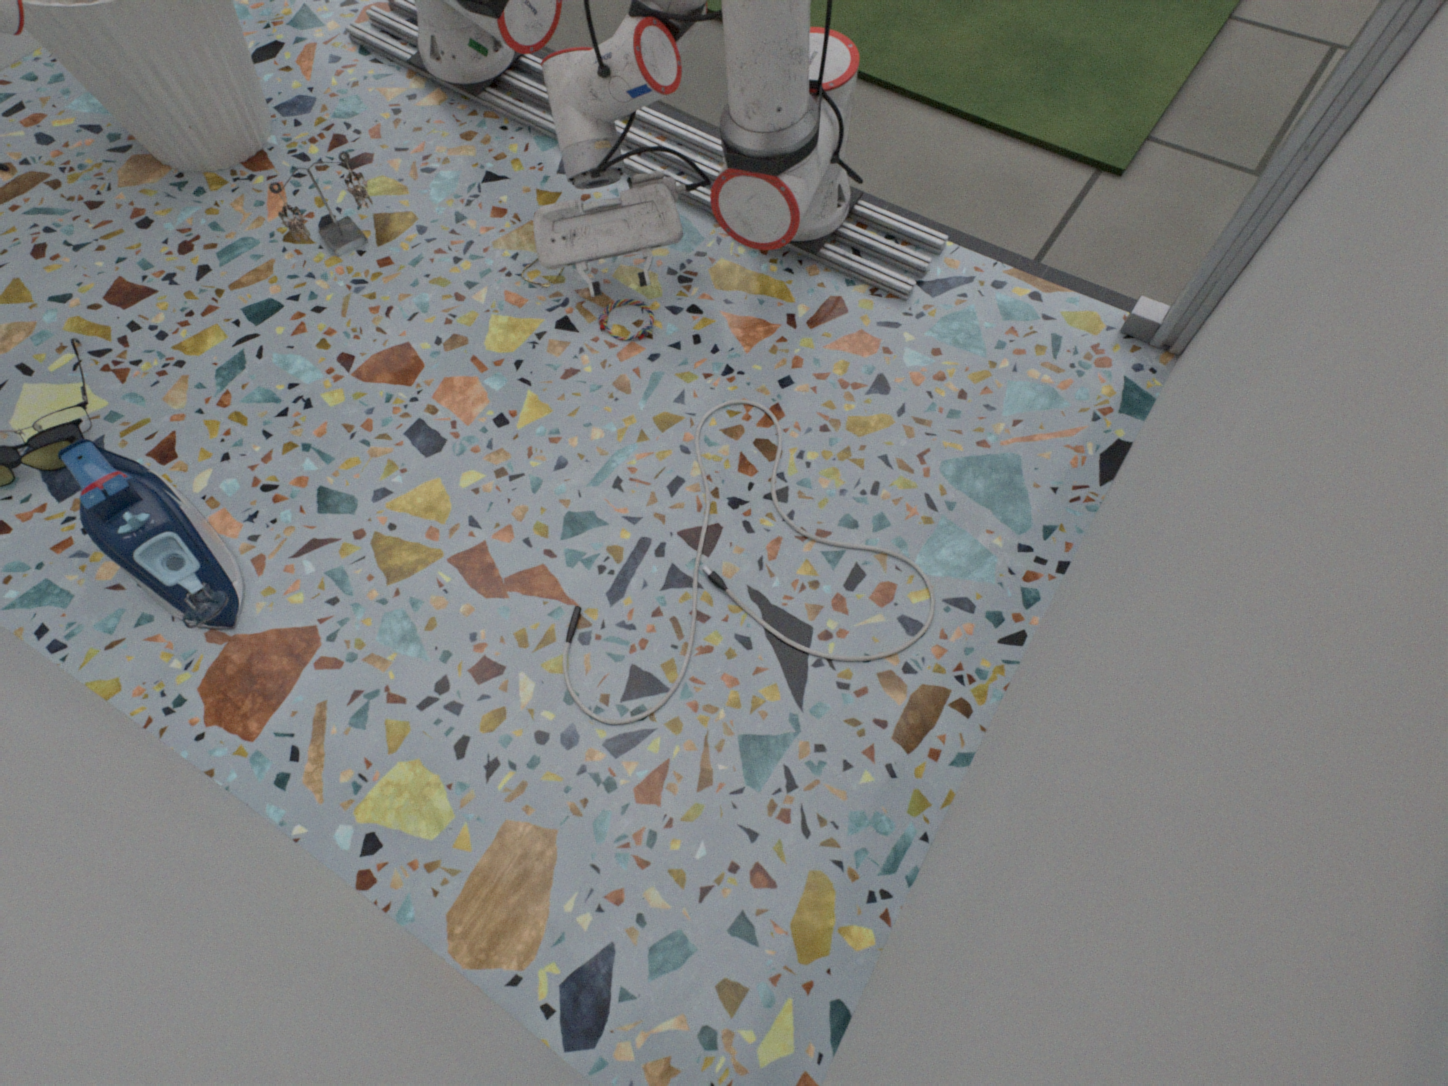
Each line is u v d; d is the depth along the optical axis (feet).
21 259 4.179
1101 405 3.698
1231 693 1.030
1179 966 0.807
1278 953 0.673
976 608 3.270
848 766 2.999
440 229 4.266
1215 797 0.919
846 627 3.242
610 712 3.104
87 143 4.545
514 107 4.574
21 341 3.952
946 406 3.715
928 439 3.637
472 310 4.021
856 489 3.528
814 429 3.673
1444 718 0.637
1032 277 4.045
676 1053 2.623
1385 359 1.191
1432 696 0.664
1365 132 2.507
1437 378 0.991
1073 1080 0.903
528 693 3.145
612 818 2.933
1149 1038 0.795
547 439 3.674
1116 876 1.072
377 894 2.845
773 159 3.265
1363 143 2.426
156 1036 1.036
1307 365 1.567
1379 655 0.765
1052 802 1.570
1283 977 0.653
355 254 4.192
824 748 3.030
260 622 3.301
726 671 3.168
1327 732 0.775
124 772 2.233
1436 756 0.622
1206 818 0.913
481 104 4.690
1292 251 2.489
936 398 3.736
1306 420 1.372
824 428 3.674
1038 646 2.910
